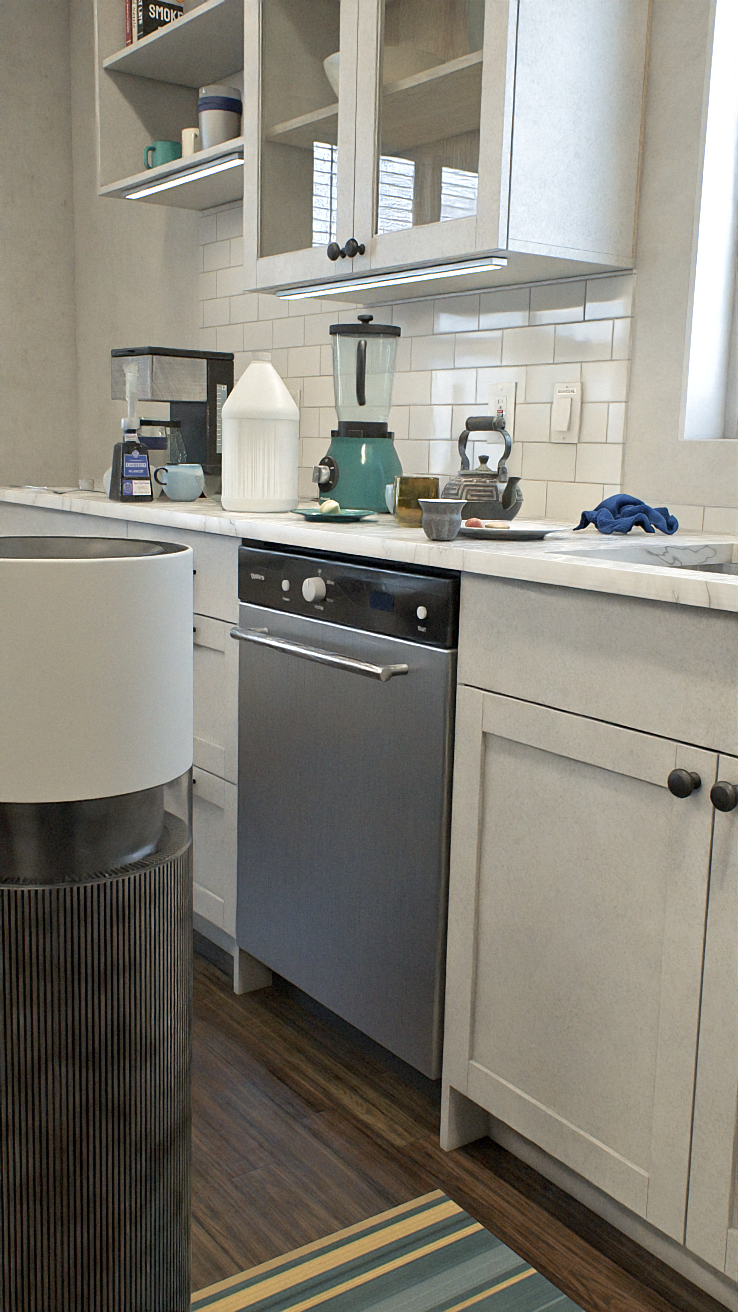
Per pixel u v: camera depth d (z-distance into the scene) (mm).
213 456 3084
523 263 2157
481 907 1746
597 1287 1564
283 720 2109
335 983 2040
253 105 2567
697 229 2083
